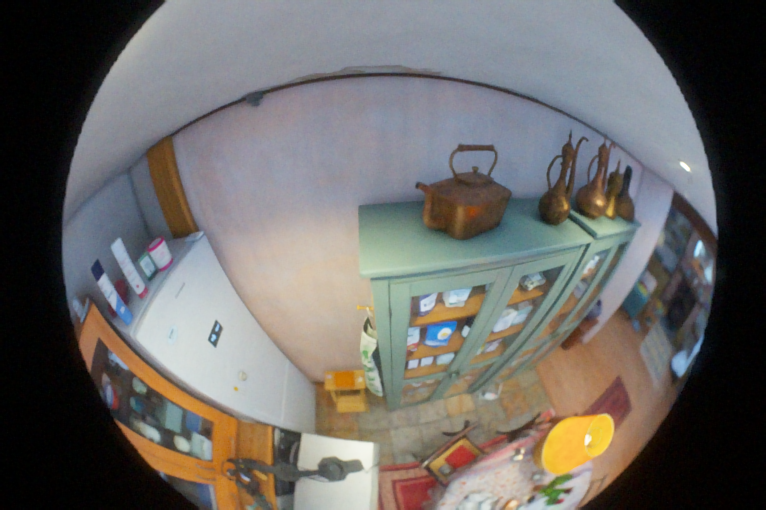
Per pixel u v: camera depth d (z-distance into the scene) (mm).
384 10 142
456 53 299
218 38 93
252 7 68
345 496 496
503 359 1150
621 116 227
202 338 549
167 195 553
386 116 628
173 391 376
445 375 1077
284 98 531
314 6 110
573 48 103
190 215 664
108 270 261
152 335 283
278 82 439
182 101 221
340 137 649
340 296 1082
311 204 773
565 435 434
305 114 580
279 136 604
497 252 509
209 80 207
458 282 566
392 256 509
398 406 1512
